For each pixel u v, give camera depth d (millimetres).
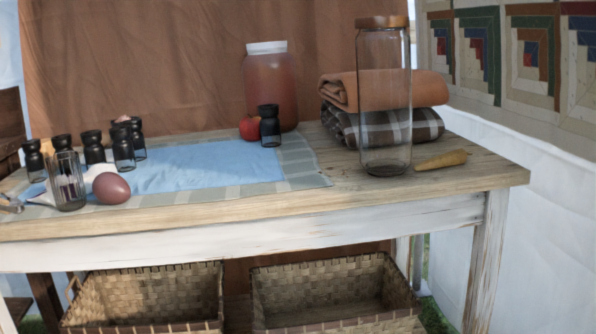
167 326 945
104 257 747
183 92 1304
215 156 996
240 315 1296
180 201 730
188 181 834
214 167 911
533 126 772
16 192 850
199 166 930
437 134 976
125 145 911
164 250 755
